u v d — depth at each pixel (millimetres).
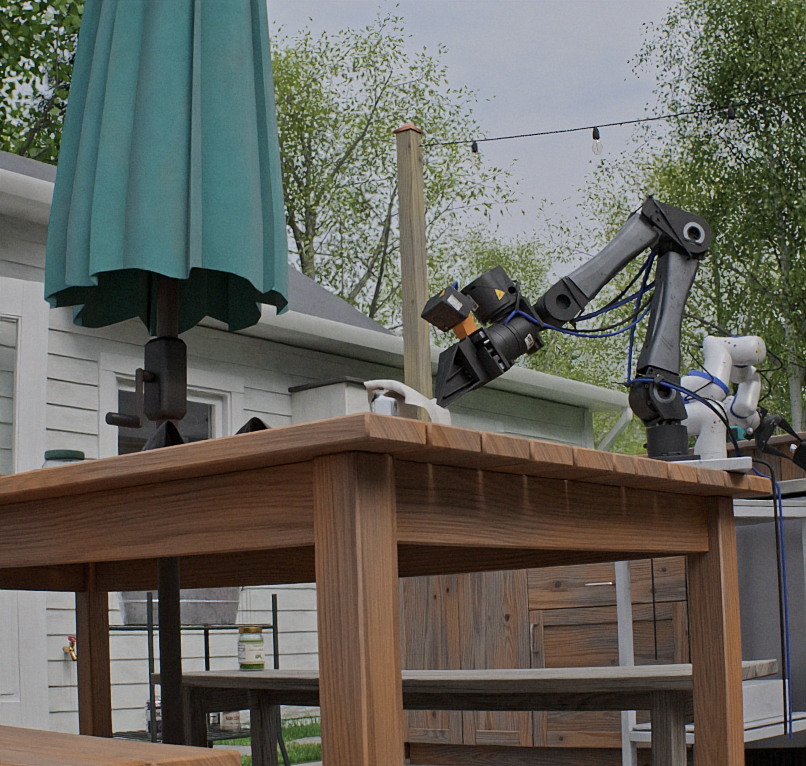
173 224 1909
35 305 5079
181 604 3796
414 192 5517
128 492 1420
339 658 1151
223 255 1945
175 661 1950
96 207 1918
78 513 1481
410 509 1254
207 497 1329
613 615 3999
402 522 1241
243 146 2000
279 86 26154
